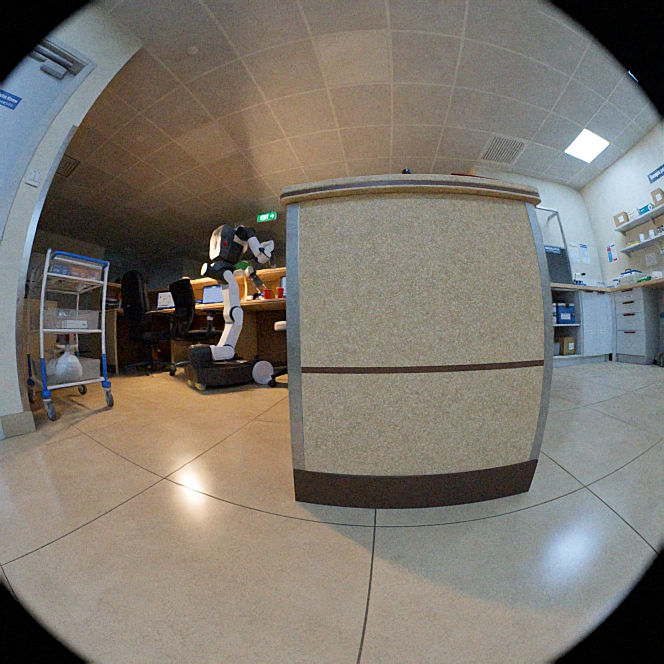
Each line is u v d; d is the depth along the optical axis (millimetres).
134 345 2808
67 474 377
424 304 456
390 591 227
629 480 166
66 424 688
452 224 439
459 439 436
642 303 917
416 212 456
